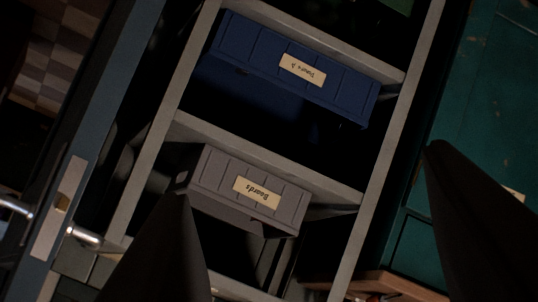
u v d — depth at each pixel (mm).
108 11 2145
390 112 2212
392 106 2217
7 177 5612
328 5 2371
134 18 1278
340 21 2377
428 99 2016
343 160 2392
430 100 2003
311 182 1906
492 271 70
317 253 2268
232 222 2120
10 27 3684
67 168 1215
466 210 79
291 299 2328
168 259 83
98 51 1887
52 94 5115
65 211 1198
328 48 1977
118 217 1760
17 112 5686
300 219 1972
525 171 2008
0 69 3646
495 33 2039
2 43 3664
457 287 88
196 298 91
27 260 1180
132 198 1775
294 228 1964
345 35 2376
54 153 1754
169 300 80
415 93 2108
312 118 2307
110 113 1247
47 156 1981
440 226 92
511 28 2055
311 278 2214
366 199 1934
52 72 4642
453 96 1970
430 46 2043
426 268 1906
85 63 2108
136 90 2282
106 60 1288
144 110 2251
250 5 1921
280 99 2289
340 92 2017
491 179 83
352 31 2385
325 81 2010
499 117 2007
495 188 81
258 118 2264
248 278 2300
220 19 1986
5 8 3719
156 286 78
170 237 87
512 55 2044
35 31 4054
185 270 88
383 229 1939
